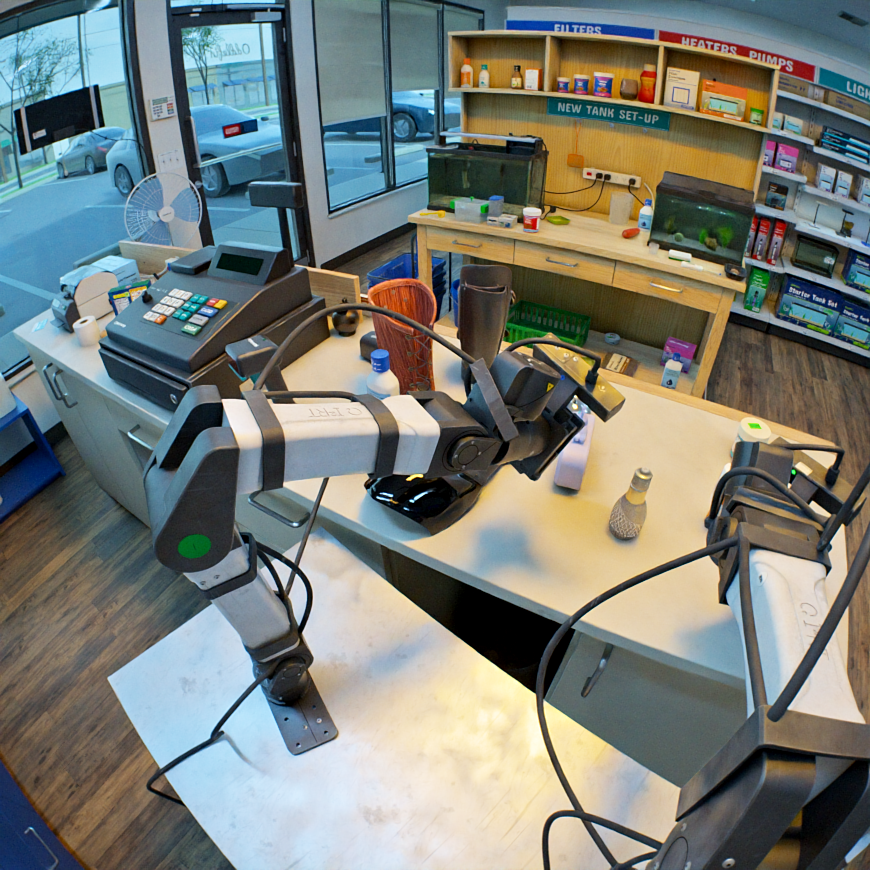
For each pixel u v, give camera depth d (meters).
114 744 1.148
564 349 0.573
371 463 0.429
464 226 2.112
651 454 0.869
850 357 2.857
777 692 0.200
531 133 2.234
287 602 0.525
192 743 0.534
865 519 1.788
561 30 2.869
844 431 2.283
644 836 0.264
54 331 1.346
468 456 0.469
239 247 1.057
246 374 0.824
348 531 0.846
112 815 0.961
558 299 2.717
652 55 1.727
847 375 2.742
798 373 2.742
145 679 0.599
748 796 0.148
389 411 0.428
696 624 0.599
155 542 0.326
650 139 1.973
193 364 0.892
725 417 0.955
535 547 0.716
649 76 1.728
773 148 2.478
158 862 0.878
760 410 2.436
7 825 0.581
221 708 0.579
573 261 1.989
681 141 1.905
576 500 0.787
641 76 1.756
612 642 0.615
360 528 0.764
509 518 0.761
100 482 1.845
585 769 0.519
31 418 1.841
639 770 0.510
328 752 0.543
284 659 0.514
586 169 2.185
